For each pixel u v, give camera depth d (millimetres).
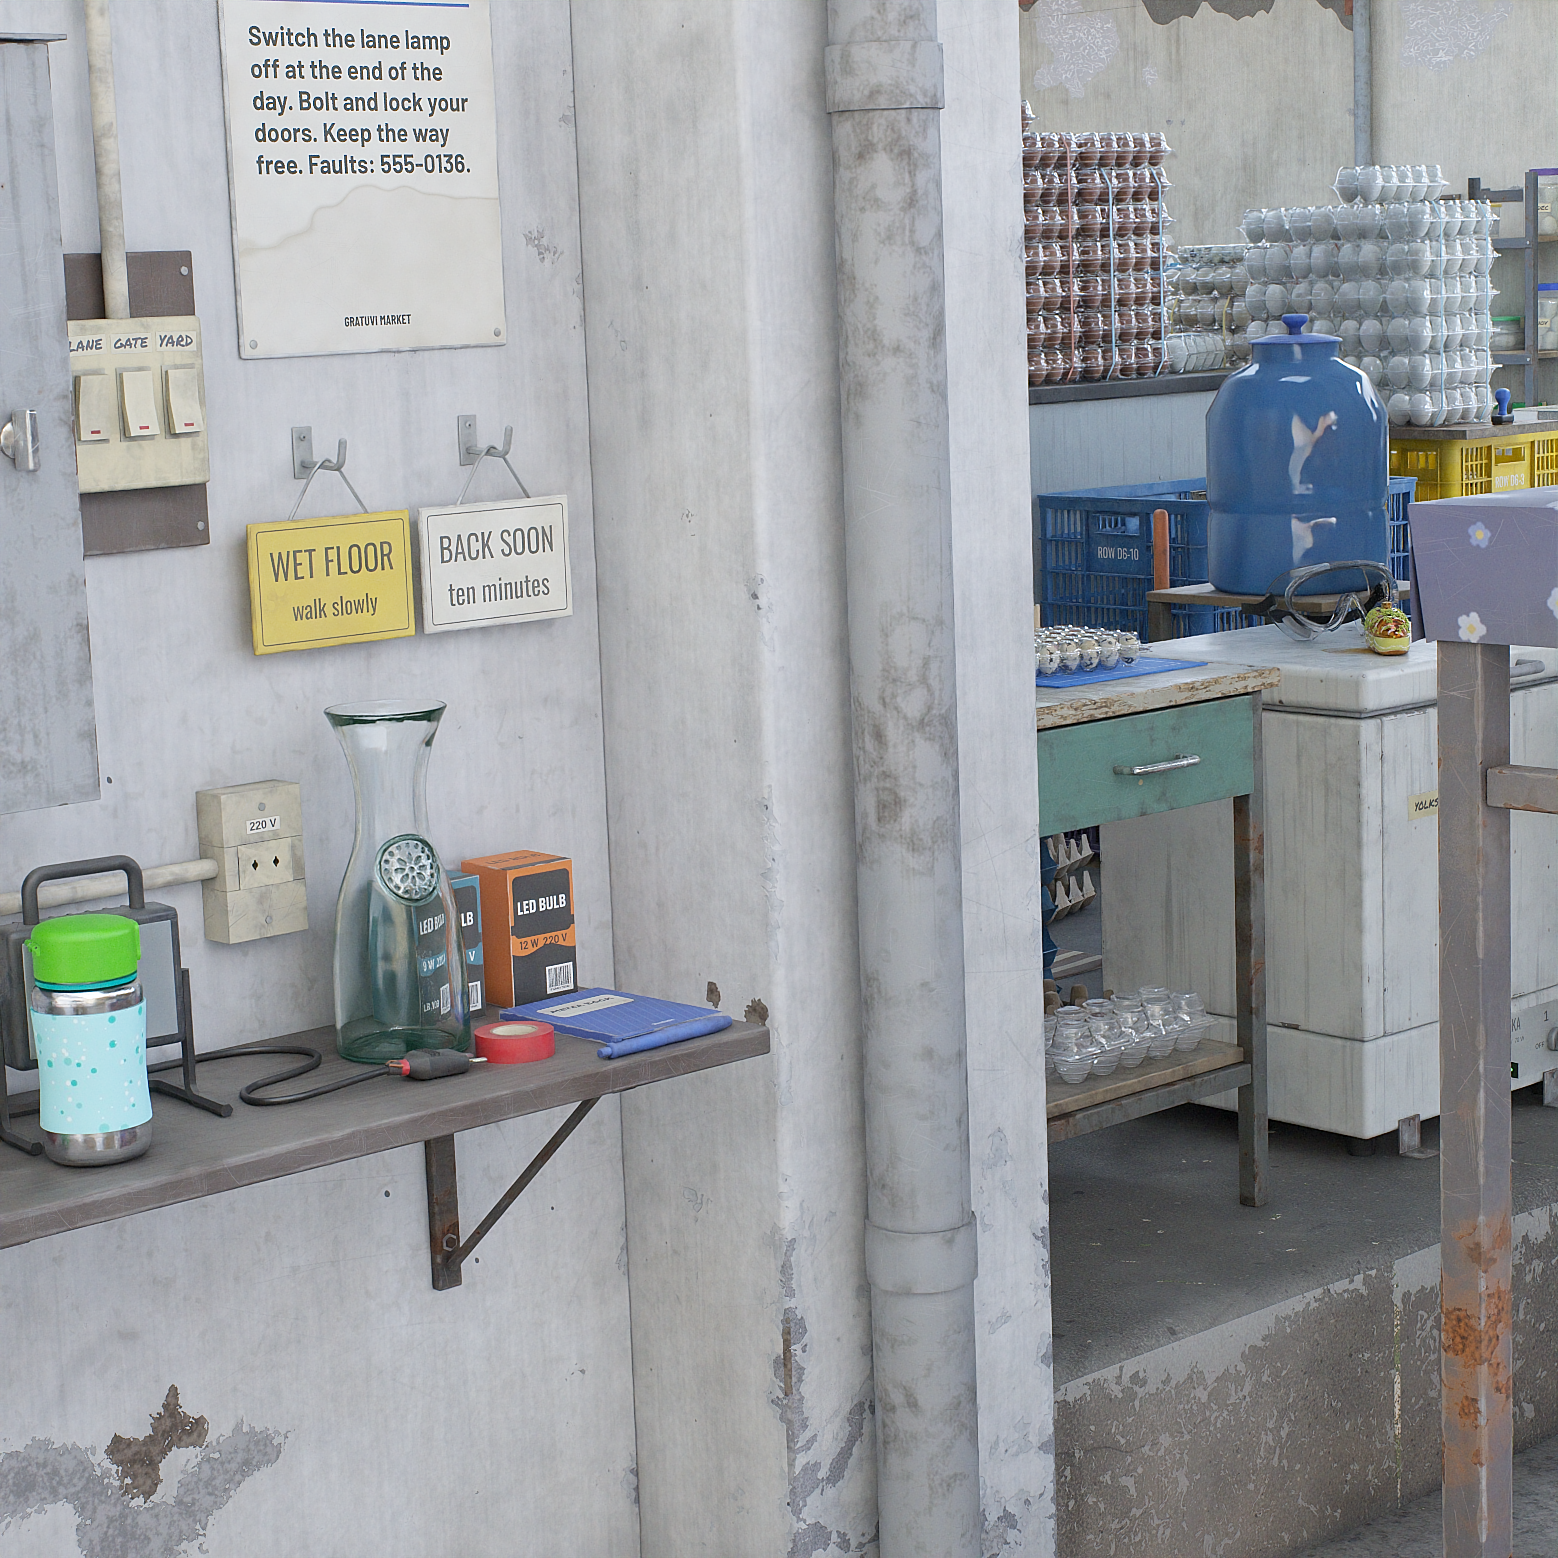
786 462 2595
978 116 2707
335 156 2516
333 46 2506
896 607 2577
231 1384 2559
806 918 2655
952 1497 2695
